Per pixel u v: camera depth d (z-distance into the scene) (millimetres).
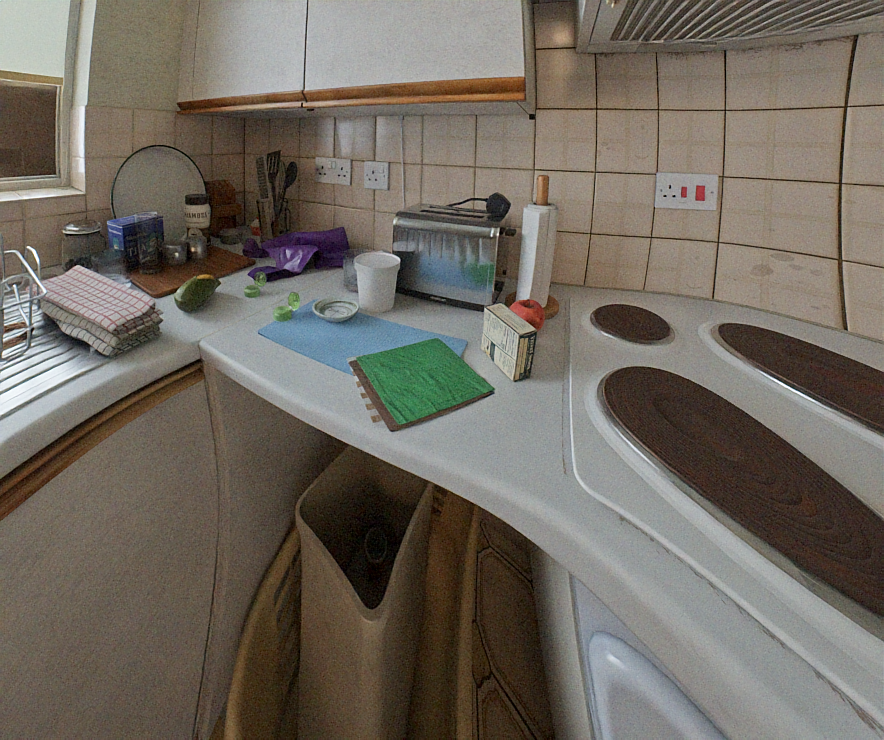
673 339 475
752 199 587
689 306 601
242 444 576
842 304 543
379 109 833
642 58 702
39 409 347
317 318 652
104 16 852
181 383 506
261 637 589
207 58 1015
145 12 969
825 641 227
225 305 680
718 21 475
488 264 671
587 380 416
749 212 590
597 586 239
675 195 660
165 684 505
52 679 393
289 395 425
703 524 256
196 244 907
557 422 353
